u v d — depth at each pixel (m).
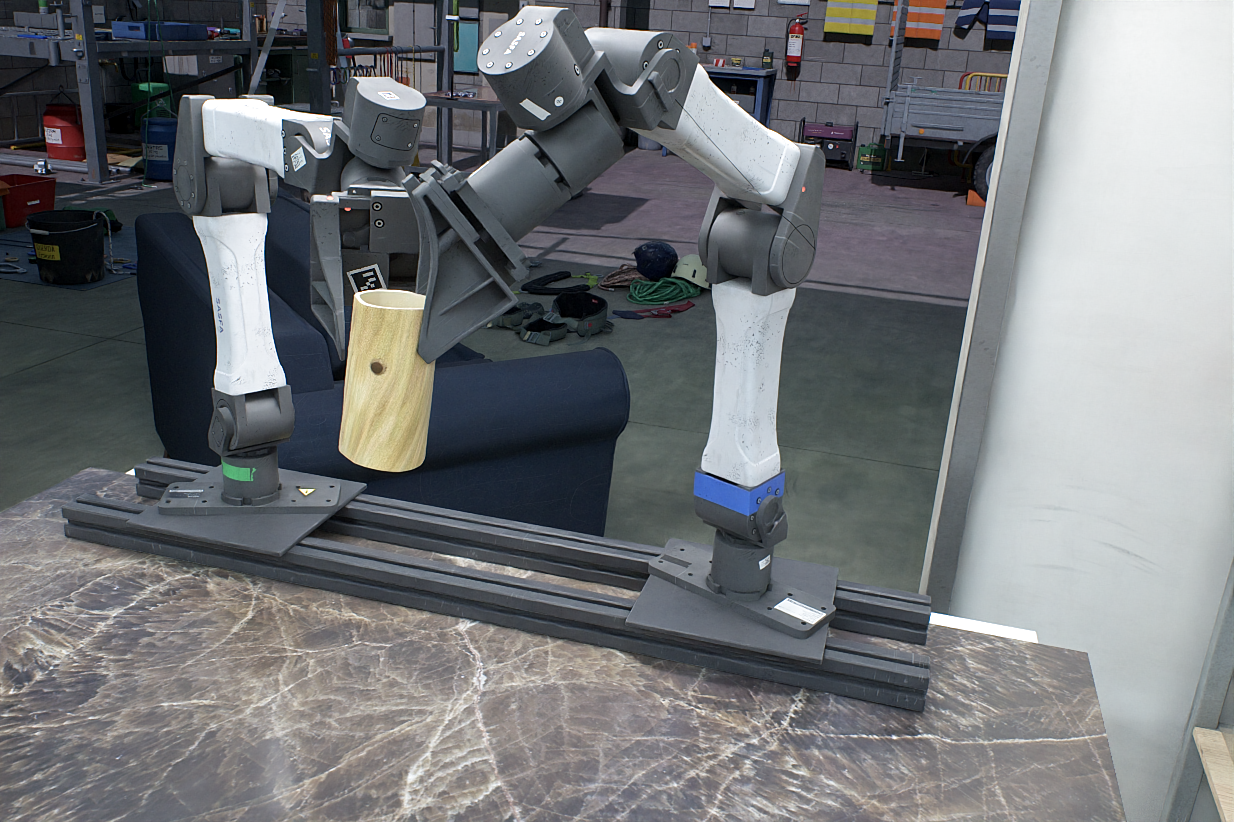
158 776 0.906
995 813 0.925
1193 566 1.466
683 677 1.087
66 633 1.095
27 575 1.196
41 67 9.271
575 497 2.520
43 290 5.051
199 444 2.601
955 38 10.626
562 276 5.850
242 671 1.052
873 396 4.323
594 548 1.248
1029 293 1.415
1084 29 1.302
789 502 3.326
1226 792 1.350
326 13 6.866
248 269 1.182
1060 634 1.548
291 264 2.228
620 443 3.696
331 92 12.649
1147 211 1.345
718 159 0.887
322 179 0.952
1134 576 1.493
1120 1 1.283
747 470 1.052
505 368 2.324
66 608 1.138
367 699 1.022
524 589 1.161
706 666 1.103
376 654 1.093
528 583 1.163
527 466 2.407
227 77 11.114
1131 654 1.528
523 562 1.271
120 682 1.024
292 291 2.277
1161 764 1.567
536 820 0.884
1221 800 1.335
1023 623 1.559
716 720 1.024
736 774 0.952
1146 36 1.287
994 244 1.367
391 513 1.301
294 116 1.012
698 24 11.261
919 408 4.219
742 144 0.904
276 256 2.325
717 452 1.069
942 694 1.086
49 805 0.867
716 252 0.999
